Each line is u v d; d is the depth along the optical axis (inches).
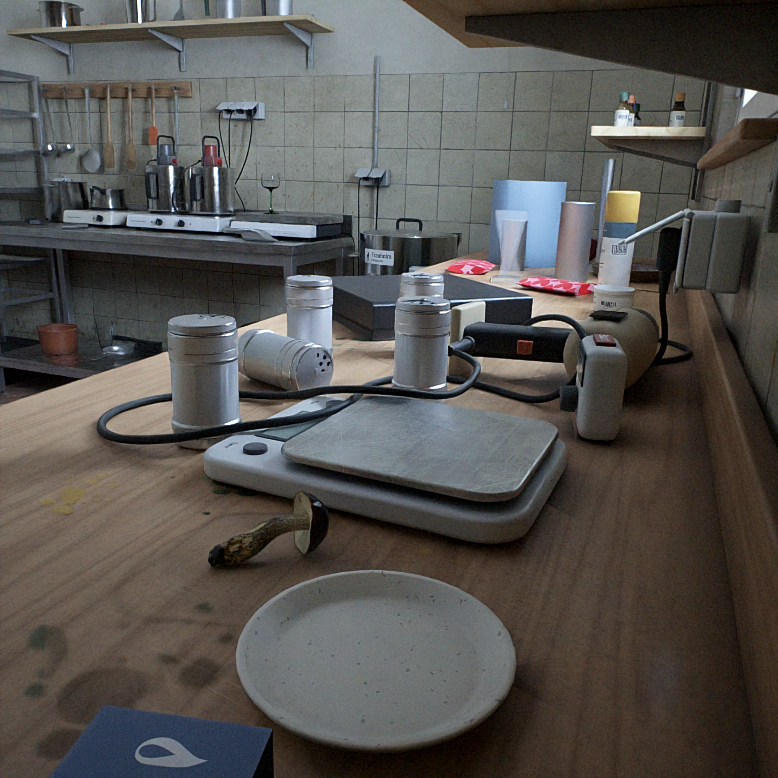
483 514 16.16
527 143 116.32
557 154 115.13
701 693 11.90
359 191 128.58
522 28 19.59
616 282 50.41
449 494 16.43
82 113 145.30
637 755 10.56
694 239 25.94
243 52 129.75
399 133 123.34
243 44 129.36
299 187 132.52
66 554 15.58
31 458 20.69
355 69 123.29
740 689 12.03
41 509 17.60
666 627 13.67
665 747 10.73
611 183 69.17
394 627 12.94
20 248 160.27
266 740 9.37
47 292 158.88
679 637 13.38
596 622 13.76
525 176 117.75
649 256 114.13
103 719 9.64
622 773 10.22
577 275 62.47
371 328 36.93
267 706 10.42
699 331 33.94
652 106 108.57
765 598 11.35
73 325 147.27
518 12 19.36
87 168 145.24
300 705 10.95
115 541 16.19
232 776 8.79
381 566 15.50
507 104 115.32
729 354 24.25
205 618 13.49
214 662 12.28
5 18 146.13
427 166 123.08
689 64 18.41
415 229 115.23
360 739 9.94
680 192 110.21
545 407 27.00
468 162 120.45
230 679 11.88
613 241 49.78
